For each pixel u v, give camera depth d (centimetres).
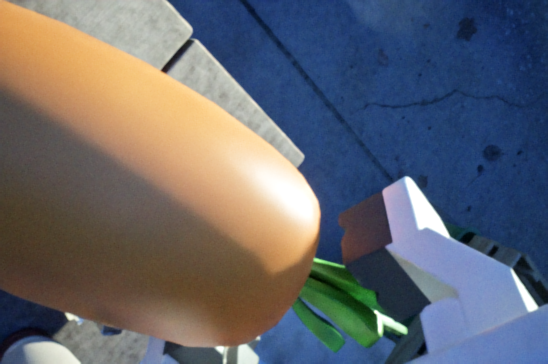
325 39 150.0
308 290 11.4
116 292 8.9
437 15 167.6
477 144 190.8
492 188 200.6
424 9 164.6
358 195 169.6
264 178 9.8
